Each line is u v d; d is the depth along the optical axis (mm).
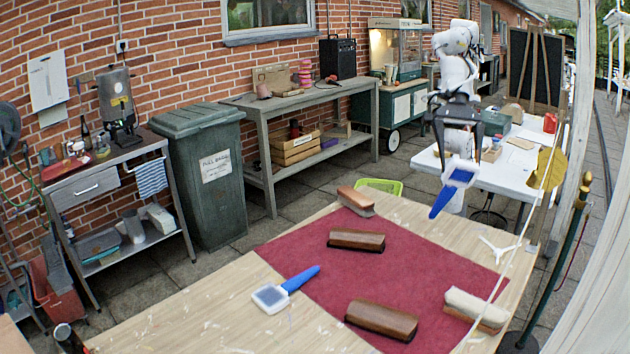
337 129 3593
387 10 3944
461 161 758
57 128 1648
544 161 693
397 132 3712
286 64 2901
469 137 1202
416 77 3864
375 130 3375
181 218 1991
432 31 4877
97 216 2010
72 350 512
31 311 1230
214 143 2016
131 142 1726
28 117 1451
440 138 789
